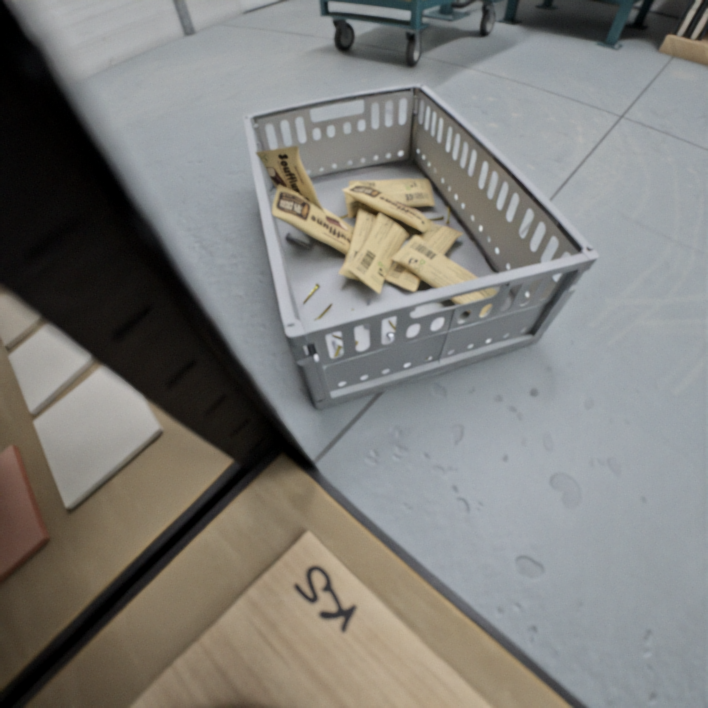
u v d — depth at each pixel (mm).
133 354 117
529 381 445
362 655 182
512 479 384
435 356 430
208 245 622
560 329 481
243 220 650
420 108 583
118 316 104
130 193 56
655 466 372
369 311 305
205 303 84
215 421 184
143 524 238
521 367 456
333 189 669
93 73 1369
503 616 313
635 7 1459
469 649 187
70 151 68
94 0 1205
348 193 571
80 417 278
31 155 63
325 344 338
